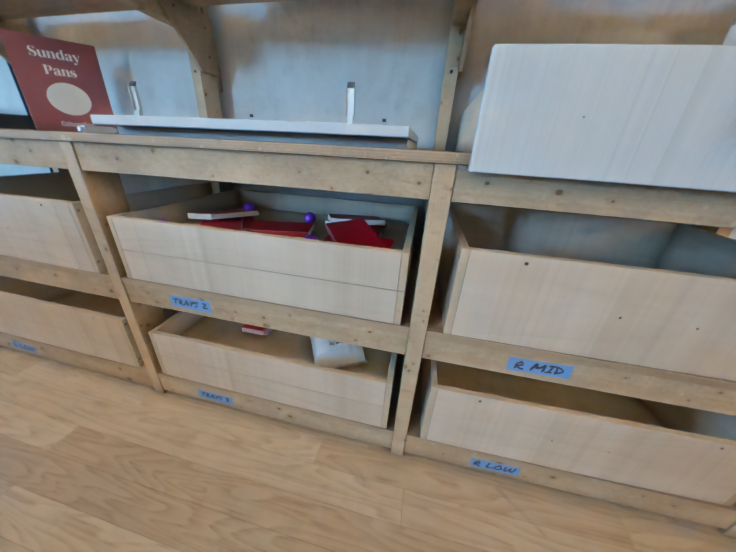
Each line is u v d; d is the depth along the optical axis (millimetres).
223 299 706
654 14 707
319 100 973
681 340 498
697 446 584
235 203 1137
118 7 864
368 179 502
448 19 805
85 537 604
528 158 407
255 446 813
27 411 869
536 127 389
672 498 652
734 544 646
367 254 567
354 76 919
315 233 867
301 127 504
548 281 506
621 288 483
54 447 774
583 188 433
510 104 385
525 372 598
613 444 629
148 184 1226
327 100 967
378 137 534
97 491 685
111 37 1040
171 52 1015
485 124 401
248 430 857
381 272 577
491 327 571
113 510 652
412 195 496
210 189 1132
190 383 899
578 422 624
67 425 836
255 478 735
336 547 615
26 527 612
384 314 619
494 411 663
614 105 360
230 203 1107
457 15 674
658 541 648
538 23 765
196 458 772
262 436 842
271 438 837
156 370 916
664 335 501
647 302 483
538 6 751
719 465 592
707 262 751
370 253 564
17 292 1117
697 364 510
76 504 658
